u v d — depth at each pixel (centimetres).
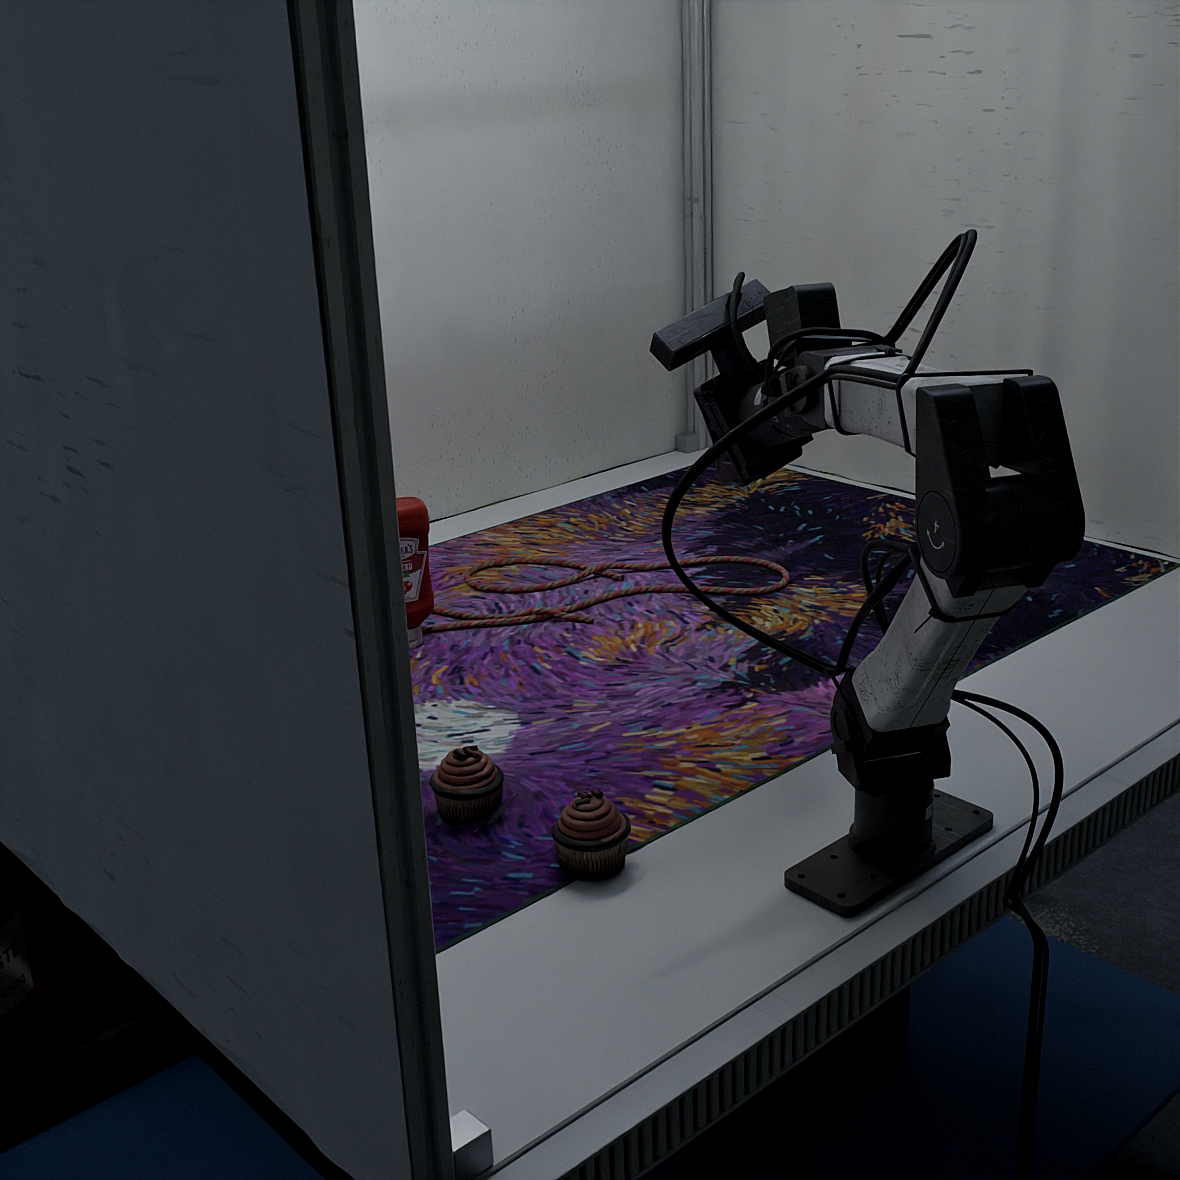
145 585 89.3
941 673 106.6
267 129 65.4
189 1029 108.9
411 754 76.2
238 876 90.8
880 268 204.2
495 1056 98.1
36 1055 214.2
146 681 92.8
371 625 72.5
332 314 66.8
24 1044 211.2
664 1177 159.0
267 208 67.2
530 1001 103.5
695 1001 102.8
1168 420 178.5
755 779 132.4
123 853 104.9
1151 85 168.9
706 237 225.2
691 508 207.3
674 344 127.7
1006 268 189.3
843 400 111.3
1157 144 170.3
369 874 77.5
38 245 88.6
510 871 119.5
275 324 69.4
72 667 102.1
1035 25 177.9
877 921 111.8
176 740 92.3
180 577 85.8
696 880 117.4
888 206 200.8
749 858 120.1
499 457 212.2
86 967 252.0
